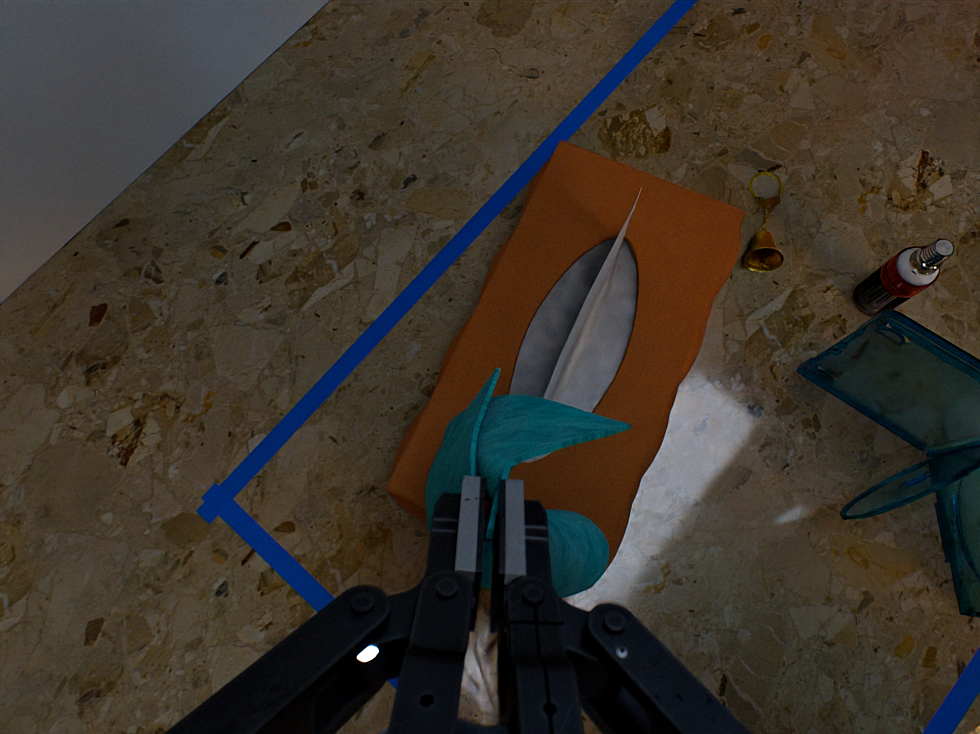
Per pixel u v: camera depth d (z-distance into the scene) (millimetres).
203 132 584
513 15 607
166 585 486
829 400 509
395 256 549
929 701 454
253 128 583
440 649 144
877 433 502
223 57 563
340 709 150
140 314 541
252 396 521
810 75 584
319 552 489
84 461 511
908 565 477
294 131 582
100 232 561
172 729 124
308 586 483
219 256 553
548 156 569
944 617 468
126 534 496
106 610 483
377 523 494
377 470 504
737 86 582
